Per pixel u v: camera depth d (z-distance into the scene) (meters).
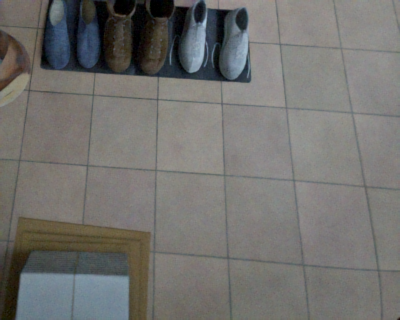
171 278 0.884
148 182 0.958
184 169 0.969
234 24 1.017
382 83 1.051
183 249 0.905
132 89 1.042
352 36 1.100
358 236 0.918
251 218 0.929
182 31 1.097
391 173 0.968
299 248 0.908
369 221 0.929
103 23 1.105
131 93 1.038
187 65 1.012
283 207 0.939
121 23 0.957
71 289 0.761
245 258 0.899
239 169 0.969
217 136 0.998
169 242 0.910
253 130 1.004
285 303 0.869
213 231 0.919
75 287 0.762
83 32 1.024
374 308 0.864
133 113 1.019
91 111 1.022
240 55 0.987
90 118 1.014
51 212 0.932
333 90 1.043
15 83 0.919
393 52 1.084
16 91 0.971
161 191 0.950
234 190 0.952
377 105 1.029
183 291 0.876
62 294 0.758
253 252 0.904
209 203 0.941
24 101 1.029
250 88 1.044
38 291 0.759
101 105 1.026
